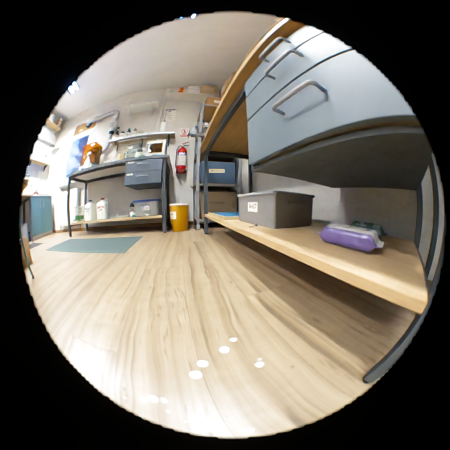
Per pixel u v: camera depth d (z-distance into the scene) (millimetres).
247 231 500
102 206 1245
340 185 489
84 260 496
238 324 298
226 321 310
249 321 308
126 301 317
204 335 255
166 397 64
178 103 1690
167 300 376
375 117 58
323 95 118
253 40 506
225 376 142
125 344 158
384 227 361
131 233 1382
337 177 364
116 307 271
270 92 238
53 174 780
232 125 809
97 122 1118
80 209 1081
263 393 94
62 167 920
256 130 336
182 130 1834
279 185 1144
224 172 1724
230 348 218
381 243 190
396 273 94
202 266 663
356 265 168
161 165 1319
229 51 787
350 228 256
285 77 171
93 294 275
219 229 1690
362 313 216
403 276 76
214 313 341
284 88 190
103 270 465
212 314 336
